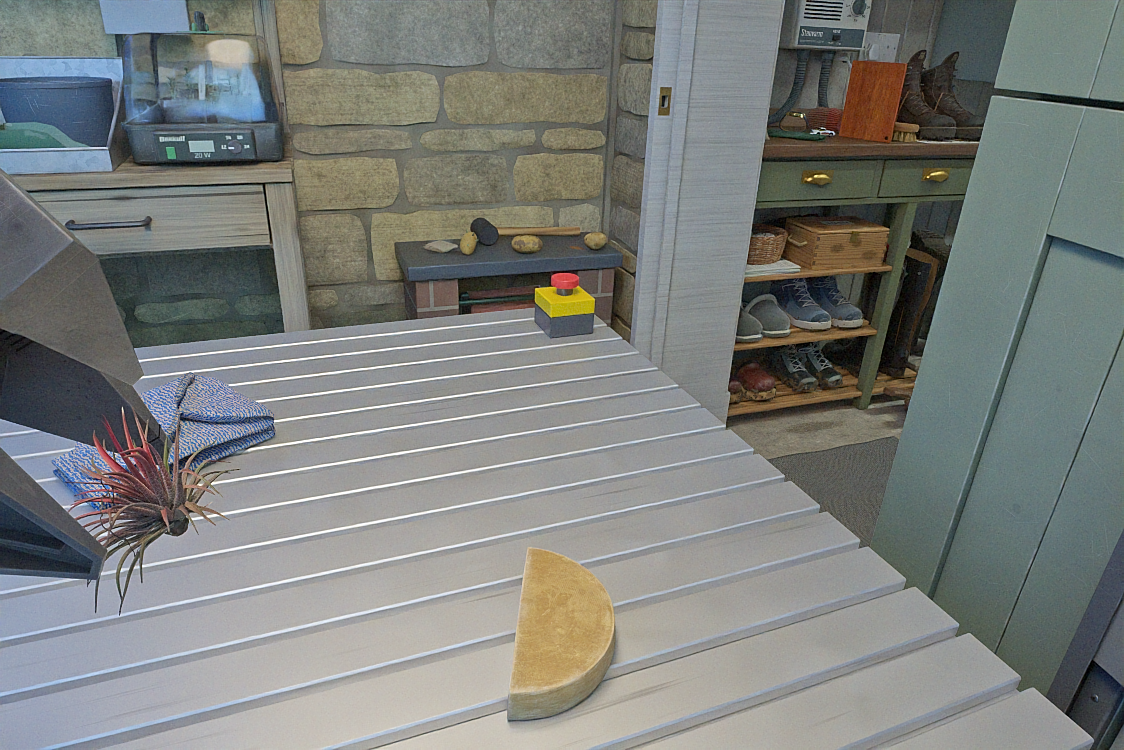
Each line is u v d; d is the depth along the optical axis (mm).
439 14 1661
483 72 1756
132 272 1677
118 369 216
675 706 469
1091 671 653
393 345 987
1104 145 609
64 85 1208
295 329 1309
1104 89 605
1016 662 750
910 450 872
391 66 1683
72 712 446
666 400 867
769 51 1684
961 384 786
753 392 2261
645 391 891
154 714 448
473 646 516
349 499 663
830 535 639
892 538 916
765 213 2378
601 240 1802
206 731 439
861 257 2143
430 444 756
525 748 438
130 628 511
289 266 1259
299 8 1561
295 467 707
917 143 1999
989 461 767
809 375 2328
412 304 1769
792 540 631
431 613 537
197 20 1219
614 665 499
